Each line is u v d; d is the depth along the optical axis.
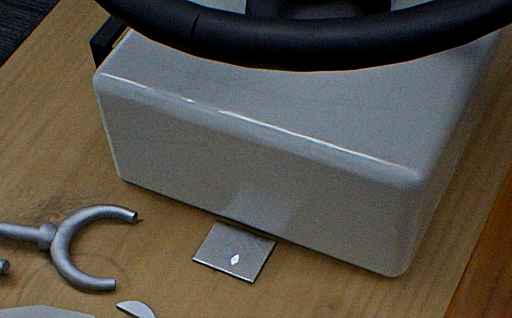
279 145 0.485
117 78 0.523
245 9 0.539
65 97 0.677
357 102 0.486
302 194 0.510
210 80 0.511
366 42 0.370
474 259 0.196
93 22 0.725
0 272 0.567
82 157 0.638
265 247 0.567
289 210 0.532
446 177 0.539
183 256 0.576
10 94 0.687
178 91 0.509
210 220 0.591
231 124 0.495
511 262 0.194
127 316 0.554
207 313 0.548
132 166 0.586
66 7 0.741
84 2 0.741
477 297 0.190
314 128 0.479
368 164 0.464
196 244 0.580
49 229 0.574
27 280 0.580
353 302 0.540
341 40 0.370
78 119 0.662
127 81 0.520
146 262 0.577
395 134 0.470
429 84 0.488
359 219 0.502
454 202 0.574
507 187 0.206
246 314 0.545
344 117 0.481
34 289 0.575
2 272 0.567
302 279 0.554
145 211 0.602
